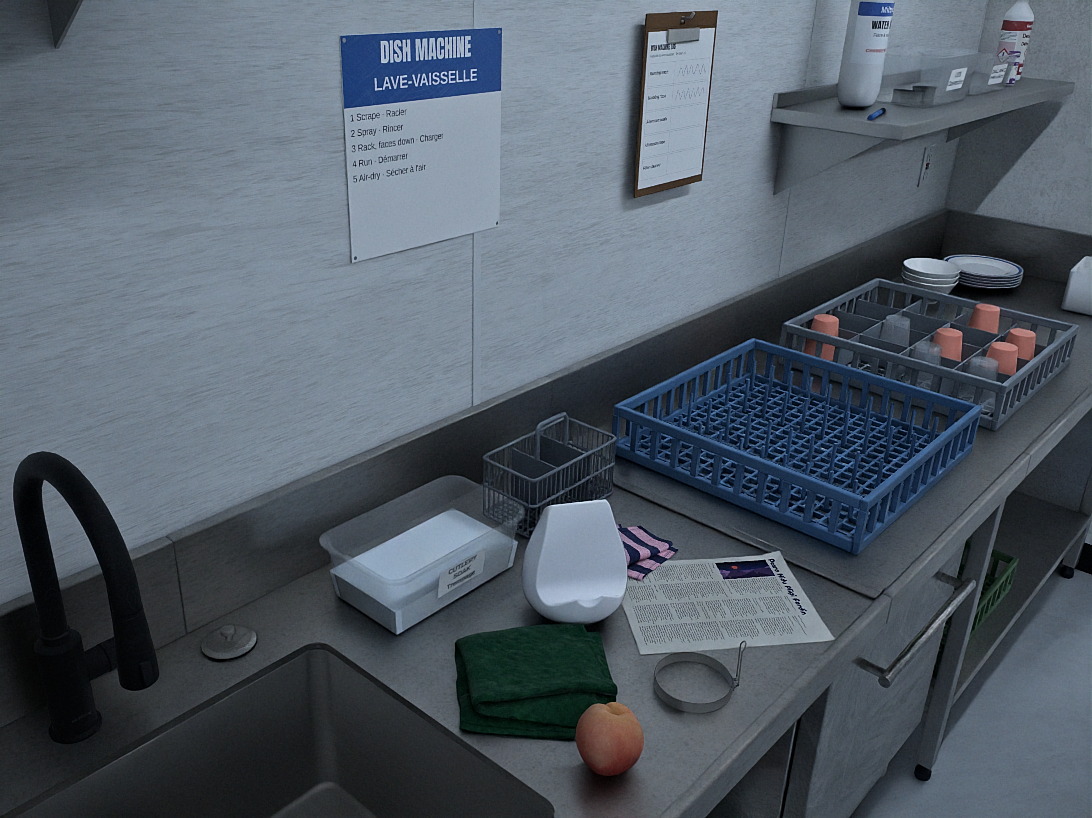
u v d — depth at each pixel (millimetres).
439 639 1361
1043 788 2365
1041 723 2565
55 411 1141
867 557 1581
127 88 1090
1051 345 2192
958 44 2820
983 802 2319
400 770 1314
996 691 2670
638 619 1414
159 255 1178
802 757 1724
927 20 2613
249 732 1311
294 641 1347
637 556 1526
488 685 1228
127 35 1073
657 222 1950
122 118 1096
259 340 1323
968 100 2350
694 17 1799
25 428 1120
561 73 1609
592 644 1325
